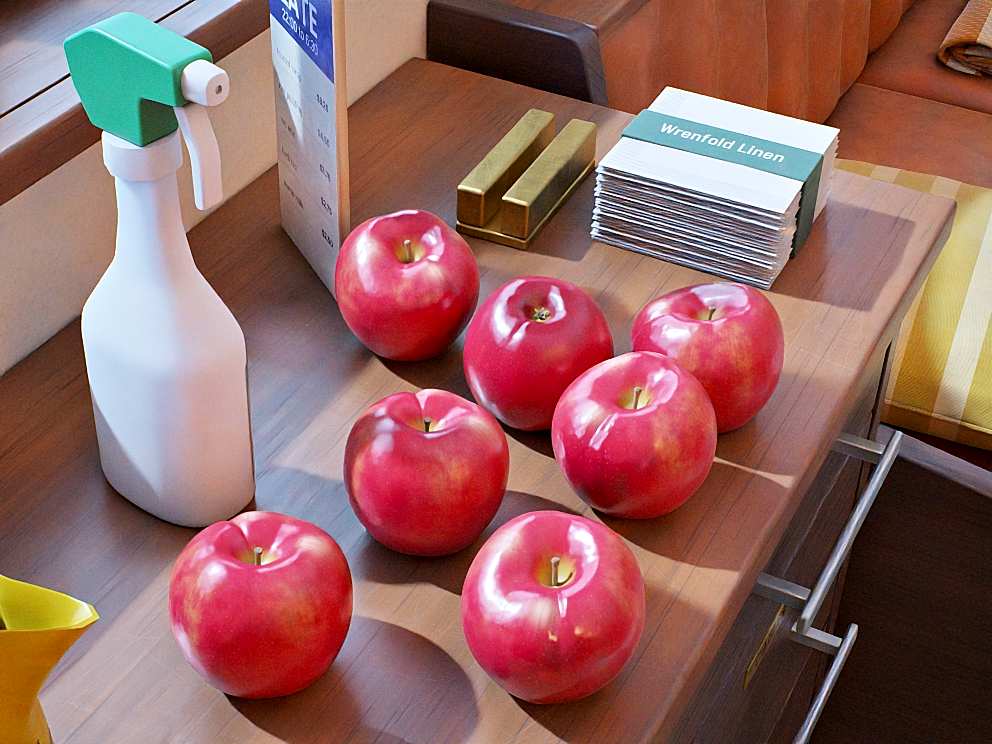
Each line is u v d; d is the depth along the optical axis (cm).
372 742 74.3
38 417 92.3
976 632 138.2
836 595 136.0
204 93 70.0
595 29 128.2
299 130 100.4
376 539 83.1
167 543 84.4
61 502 86.6
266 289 103.2
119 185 76.7
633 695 77.1
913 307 142.7
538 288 90.6
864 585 141.1
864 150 188.3
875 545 138.3
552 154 110.8
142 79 71.4
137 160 74.3
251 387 95.1
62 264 98.3
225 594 71.4
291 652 72.3
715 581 83.4
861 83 206.7
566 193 112.4
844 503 124.9
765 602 105.8
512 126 121.3
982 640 138.3
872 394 120.9
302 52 96.2
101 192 99.6
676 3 141.2
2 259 93.1
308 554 73.1
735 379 88.4
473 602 73.7
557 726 75.4
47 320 98.6
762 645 109.0
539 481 89.2
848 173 117.3
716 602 82.2
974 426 139.3
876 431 127.4
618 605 72.8
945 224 112.6
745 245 103.9
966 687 141.9
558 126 121.5
